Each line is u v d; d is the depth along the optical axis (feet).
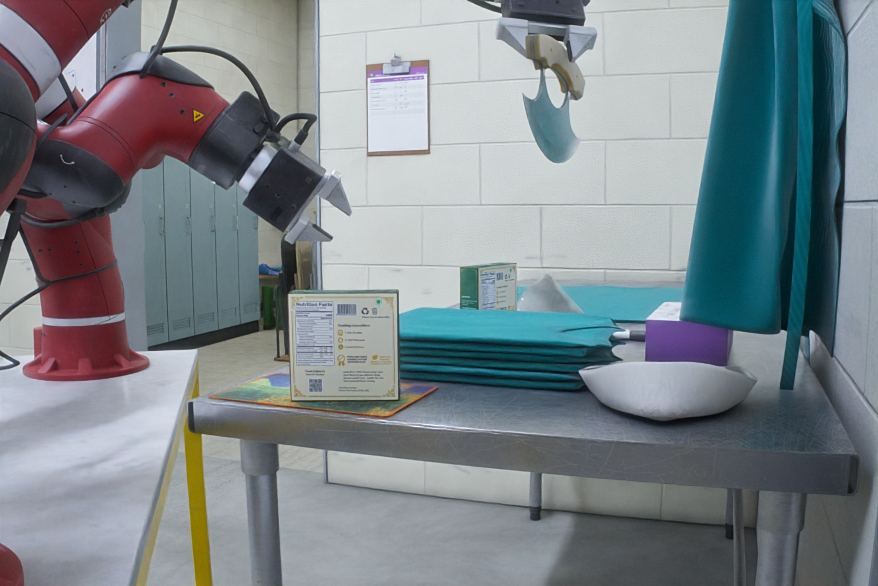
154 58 2.646
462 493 8.926
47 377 3.836
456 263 8.717
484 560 7.336
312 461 10.377
